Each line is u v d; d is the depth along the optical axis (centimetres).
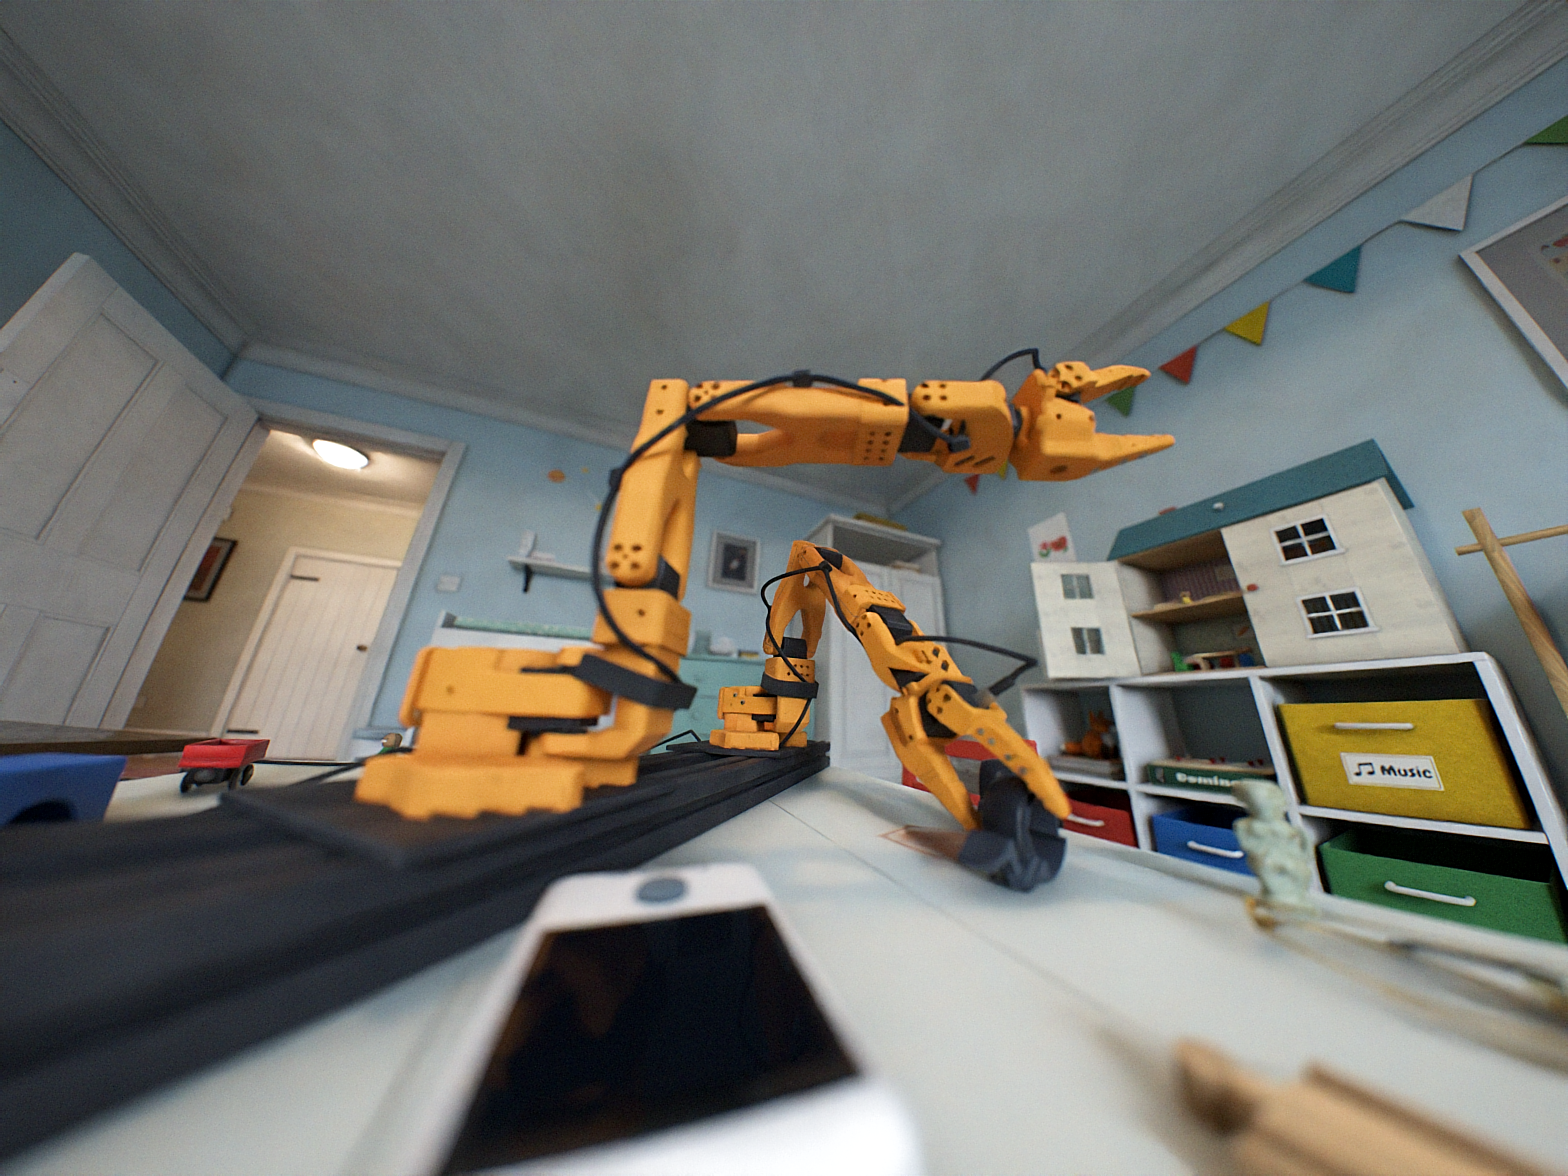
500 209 135.2
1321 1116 6.3
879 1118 5.8
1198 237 138.8
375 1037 8.7
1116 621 130.9
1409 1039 8.9
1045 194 129.6
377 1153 6.2
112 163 110.4
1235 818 118.3
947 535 271.4
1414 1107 6.2
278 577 303.4
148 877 8.0
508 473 222.2
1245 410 136.1
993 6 90.7
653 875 14.4
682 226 142.0
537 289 164.4
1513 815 62.9
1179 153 116.3
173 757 248.5
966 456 26.0
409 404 209.2
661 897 12.3
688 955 9.5
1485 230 91.5
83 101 96.4
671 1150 5.1
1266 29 89.9
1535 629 69.3
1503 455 87.2
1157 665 129.2
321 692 298.0
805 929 15.0
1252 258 137.0
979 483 251.4
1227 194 125.4
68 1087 5.4
